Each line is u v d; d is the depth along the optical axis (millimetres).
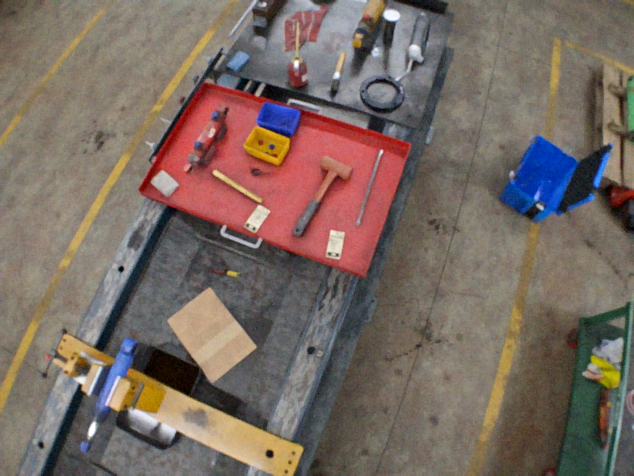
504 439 2068
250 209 1481
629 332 1654
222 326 1483
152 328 1471
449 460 2041
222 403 1392
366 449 2073
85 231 2522
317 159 1550
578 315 2300
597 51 3086
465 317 2313
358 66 1703
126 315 1425
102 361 1159
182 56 3034
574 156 2693
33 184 2658
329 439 2094
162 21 3195
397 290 2374
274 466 1164
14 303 2354
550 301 2335
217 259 1577
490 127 2770
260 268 1563
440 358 2235
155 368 1425
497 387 2169
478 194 2586
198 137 1593
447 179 2625
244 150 1568
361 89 1640
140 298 1458
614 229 2495
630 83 2637
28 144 2784
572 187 2283
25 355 2238
